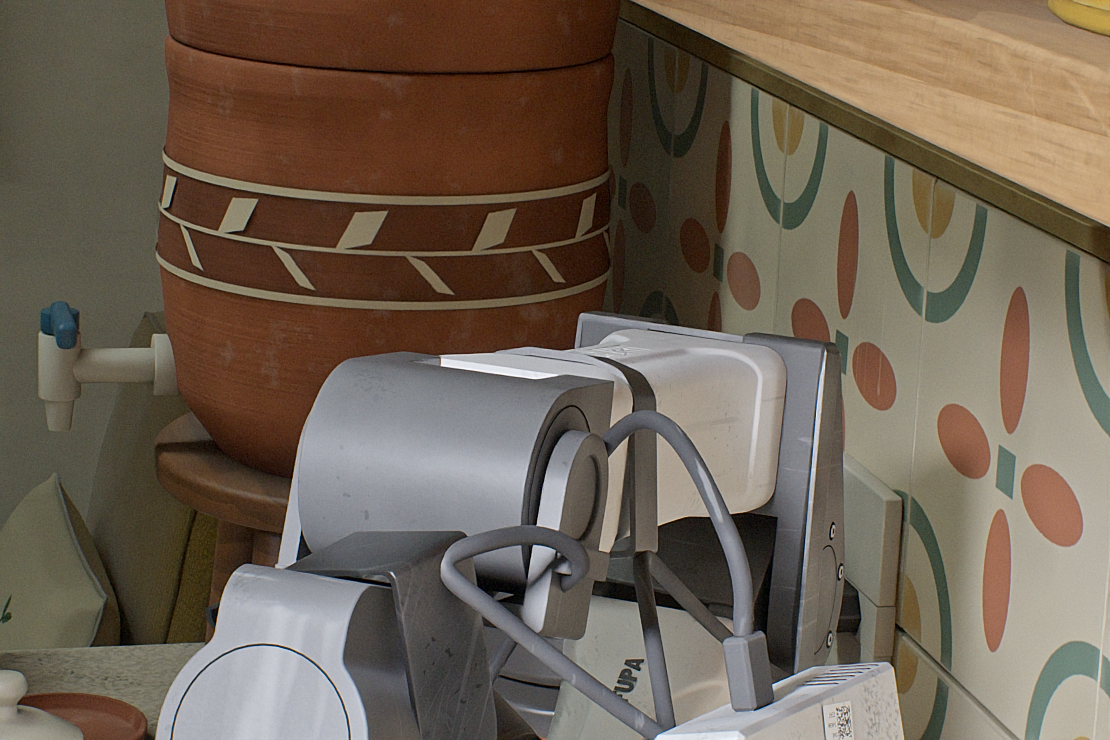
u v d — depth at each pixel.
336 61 1.444
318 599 0.692
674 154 1.577
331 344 1.477
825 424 0.971
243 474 1.541
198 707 0.696
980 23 0.528
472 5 1.442
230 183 1.482
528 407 0.756
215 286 1.496
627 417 0.767
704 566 0.977
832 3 0.599
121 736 1.616
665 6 0.723
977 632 1.156
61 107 2.988
